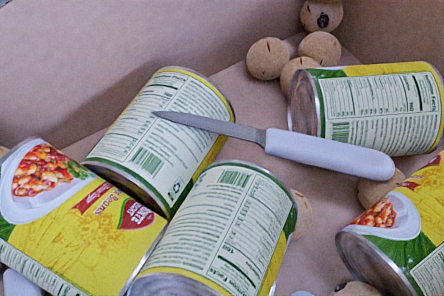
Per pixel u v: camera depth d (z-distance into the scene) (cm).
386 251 31.4
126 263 29.8
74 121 41.1
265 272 30.2
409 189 34.3
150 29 39.2
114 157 33.4
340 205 41.5
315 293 37.3
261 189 33.0
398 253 31.3
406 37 44.7
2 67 33.3
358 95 38.4
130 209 31.9
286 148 36.2
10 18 31.2
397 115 38.7
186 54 43.8
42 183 30.4
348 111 38.1
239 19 44.9
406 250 31.3
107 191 32.1
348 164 37.0
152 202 34.1
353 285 34.6
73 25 34.5
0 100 35.0
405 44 45.1
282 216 33.1
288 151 36.3
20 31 32.3
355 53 50.6
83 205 30.5
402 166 44.1
